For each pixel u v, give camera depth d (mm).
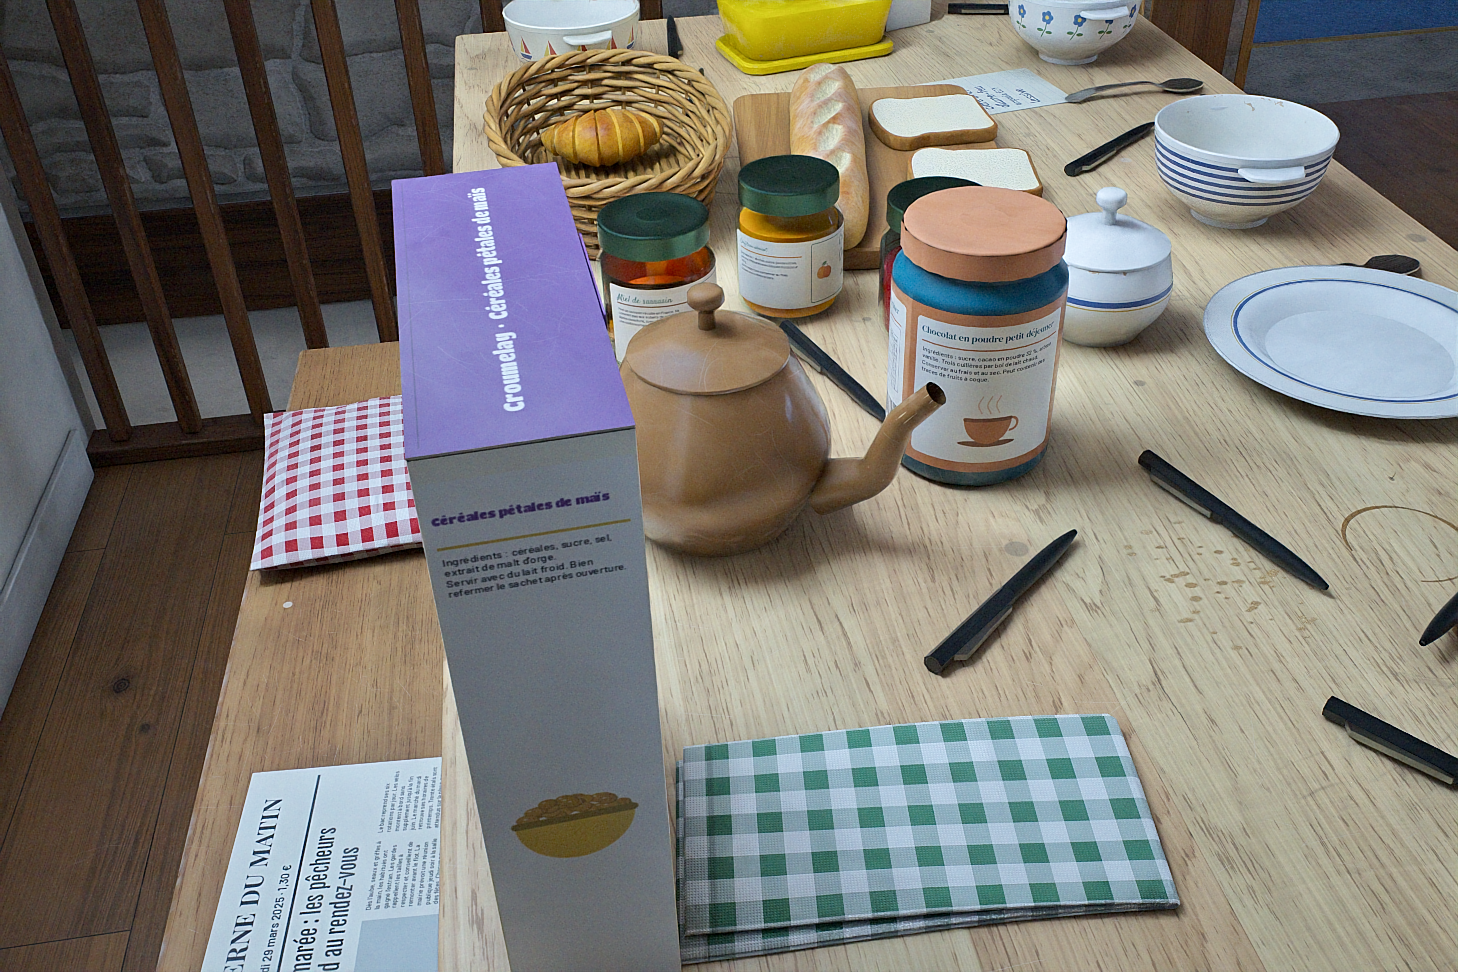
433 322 424
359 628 1172
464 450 367
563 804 452
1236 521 753
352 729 1075
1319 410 858
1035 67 1382
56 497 1999
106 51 2852
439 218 487
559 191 502
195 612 1892
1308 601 712
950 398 766
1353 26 3754
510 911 476
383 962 894
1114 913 560
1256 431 841
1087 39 1338
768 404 707
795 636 703
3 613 1774
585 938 494
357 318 3232
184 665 1805
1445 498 780
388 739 1065
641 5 1929
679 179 1008
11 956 1446
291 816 997
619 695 429
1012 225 745
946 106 1217
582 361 402
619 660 421
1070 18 1324
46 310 2077
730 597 729
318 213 3054
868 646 695
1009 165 1107
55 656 1827
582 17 1418
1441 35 3672
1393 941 546
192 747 1684
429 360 405
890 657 688
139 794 1624
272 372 3278
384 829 985
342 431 1337
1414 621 697
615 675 424
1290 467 809
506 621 403
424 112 1961
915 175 1097
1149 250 893
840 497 739
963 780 610
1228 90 1313
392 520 1235
